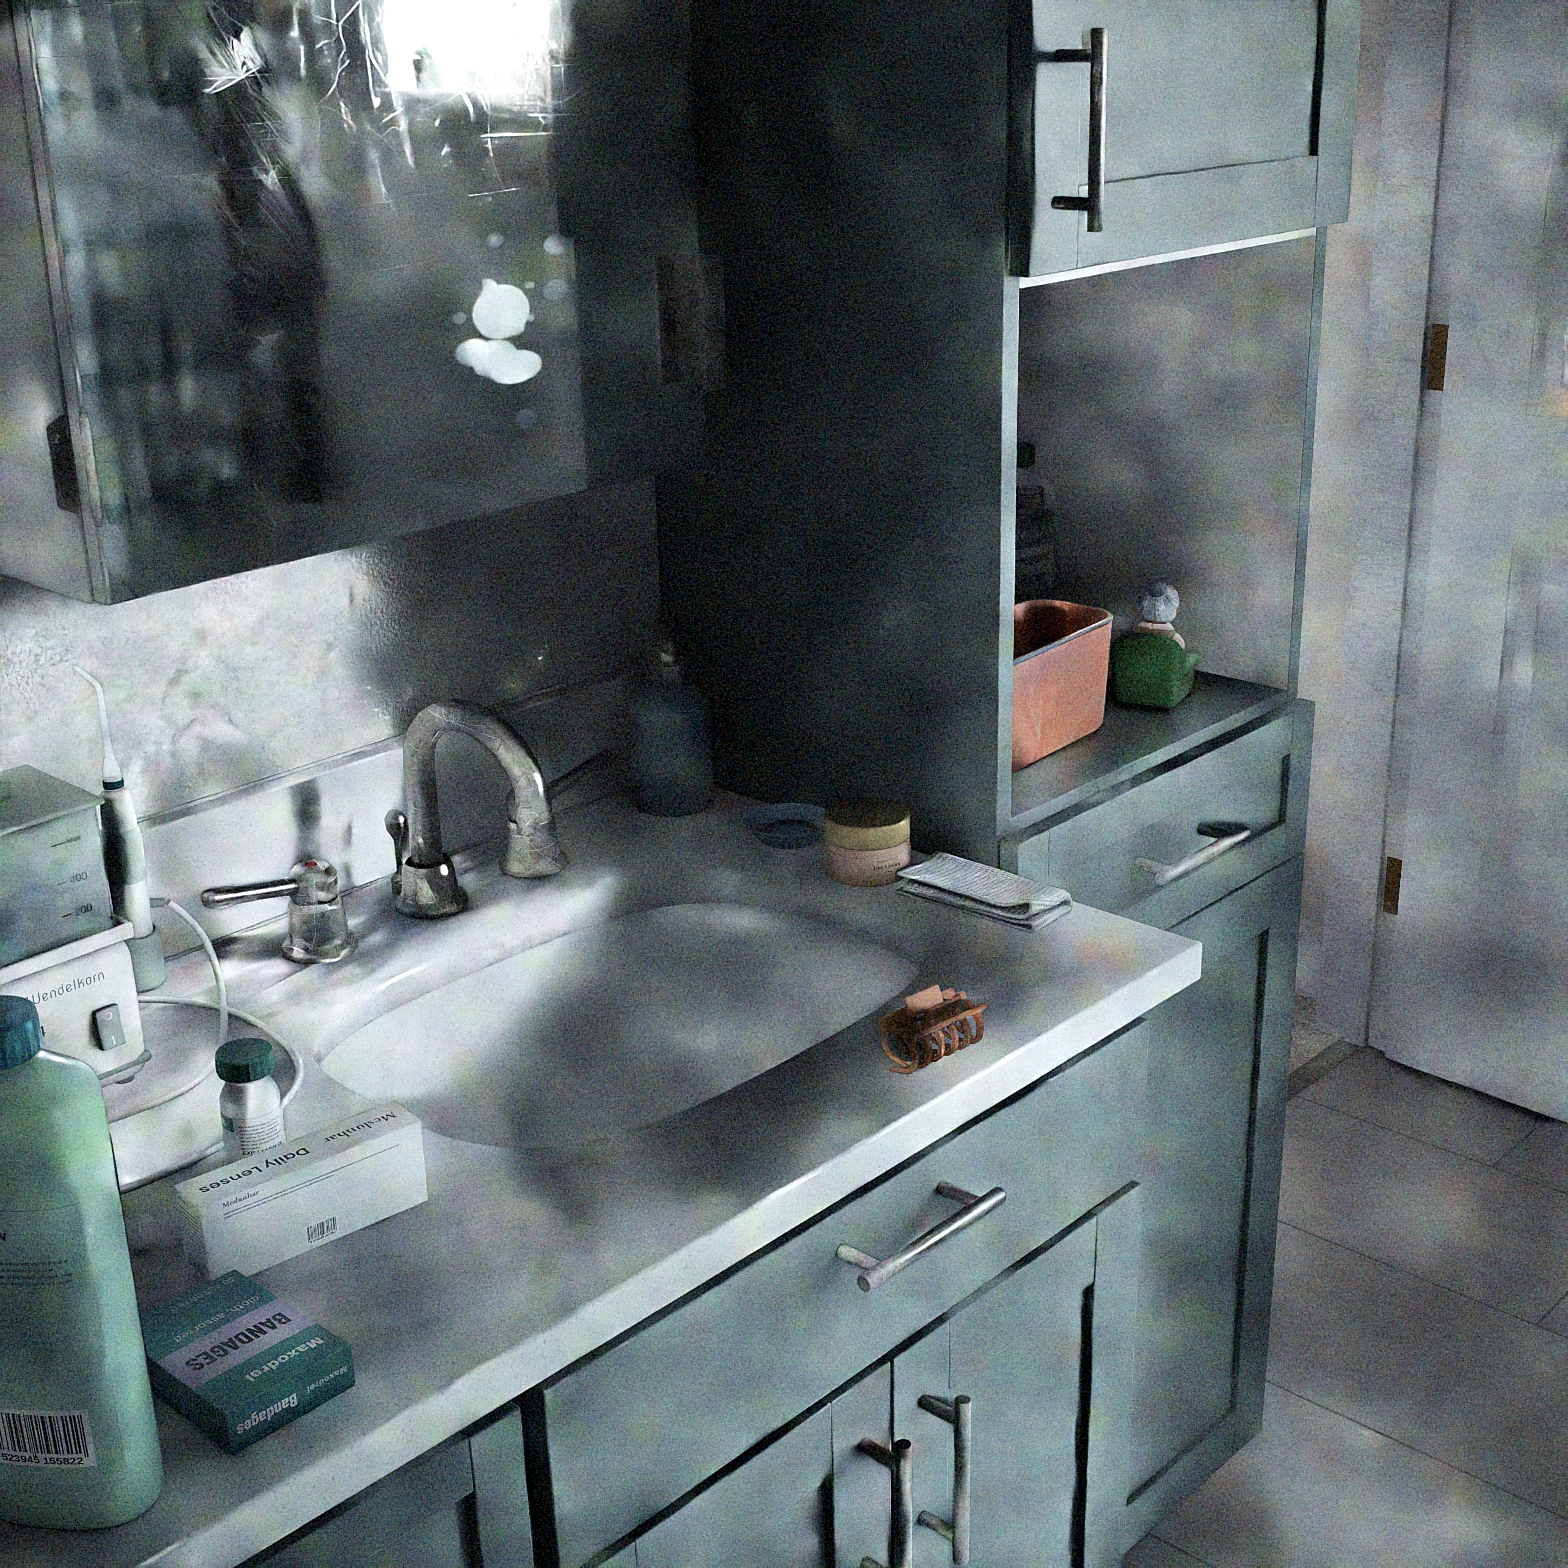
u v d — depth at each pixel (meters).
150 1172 1.211
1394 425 2.842
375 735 1.599
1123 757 1.728
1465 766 2.870
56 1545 0.916
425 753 1.507
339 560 1.537
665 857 1.638
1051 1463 1.550
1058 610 1.808
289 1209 1.115
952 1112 1.287
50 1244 0.868
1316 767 3.209
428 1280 1.103
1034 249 1.432
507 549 1.652
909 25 1.442
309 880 1.459
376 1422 0.993
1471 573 2.786
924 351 1.513
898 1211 1.310
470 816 1.660
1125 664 1.827
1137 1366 1.945
